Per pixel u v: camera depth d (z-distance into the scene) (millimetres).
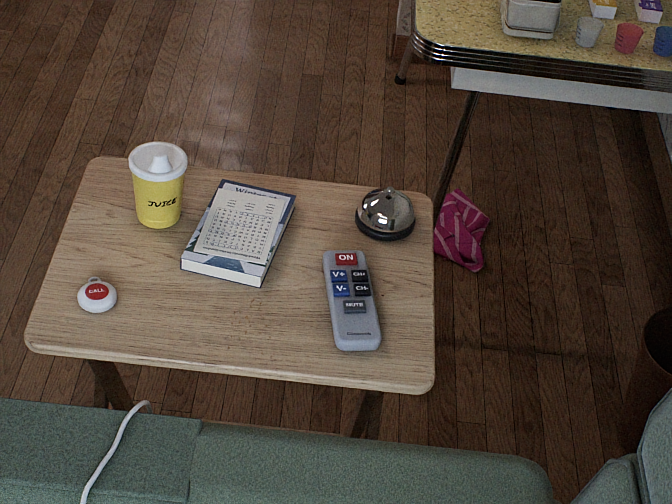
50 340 1307
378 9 3308
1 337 2177
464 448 2091
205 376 2157
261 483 1210
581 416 2182
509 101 3006
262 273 1401
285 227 1503
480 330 2333
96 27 3067
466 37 1780
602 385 2251
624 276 2512
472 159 2788
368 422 1635
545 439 2129
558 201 2696
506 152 2826
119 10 3147
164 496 1185
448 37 1774
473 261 2487
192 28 3116
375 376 1319
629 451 2109
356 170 2703
